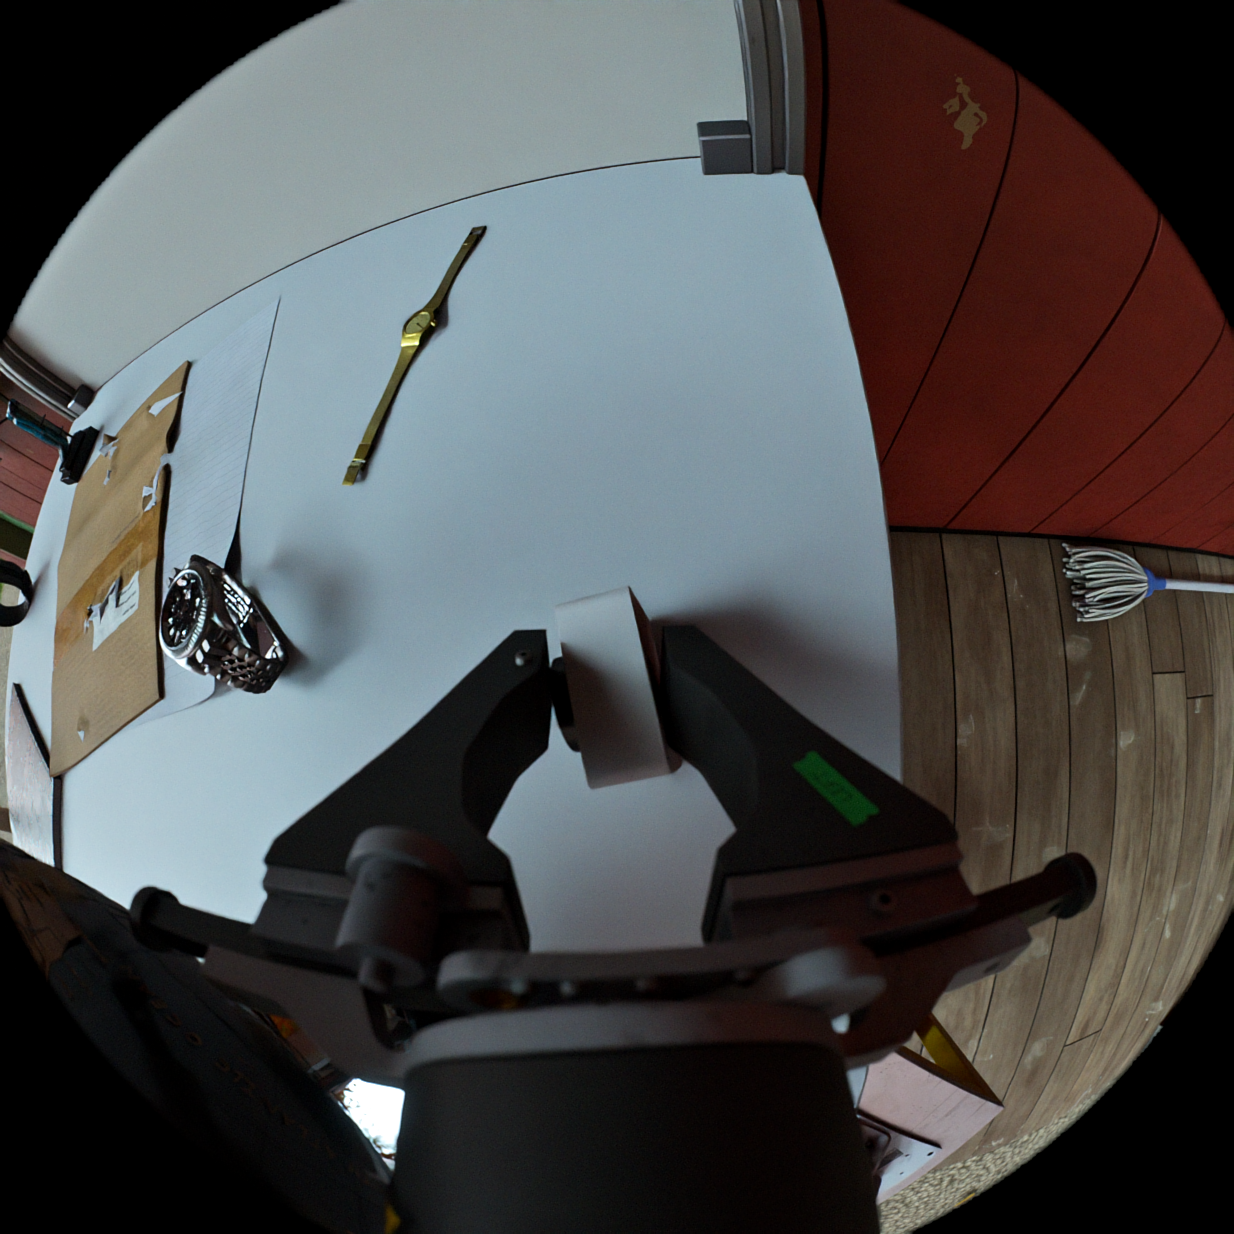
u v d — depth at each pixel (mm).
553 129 216
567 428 195
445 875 59
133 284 257
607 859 153
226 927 59
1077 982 631
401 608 191
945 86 177
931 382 530
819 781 83
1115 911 652
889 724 146
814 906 64
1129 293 286
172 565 234
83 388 358
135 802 204
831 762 87
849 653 154
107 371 355
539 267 226
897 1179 290
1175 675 734
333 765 181
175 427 275
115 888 196
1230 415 326
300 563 209
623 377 196
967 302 396
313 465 223
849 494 166
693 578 170
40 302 187
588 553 180
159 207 191
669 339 197
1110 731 759
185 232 230
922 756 850
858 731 147
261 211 239
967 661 871
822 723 150
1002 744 817
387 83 166
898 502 847
